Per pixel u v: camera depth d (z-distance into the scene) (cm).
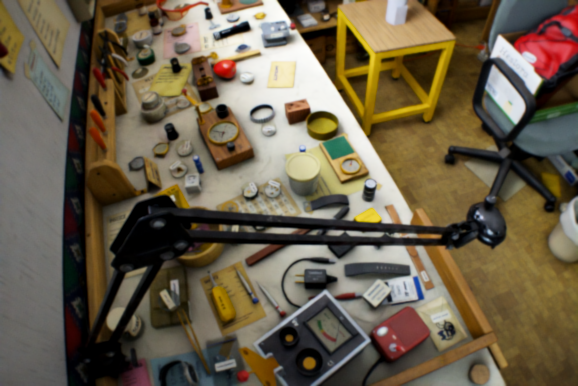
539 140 137.7
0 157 49.1
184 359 61.1
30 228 52.8
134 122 94.4
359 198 77.1
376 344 58.6
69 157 75.5
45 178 62.2
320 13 216.0
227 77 98.6
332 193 78.1
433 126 209.7
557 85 126.5
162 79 103.3
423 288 65.6
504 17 131.2
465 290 59.5
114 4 126.0
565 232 145.4
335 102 93.3
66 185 70.5
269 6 122.8
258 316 64.7
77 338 56.5
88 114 90.1
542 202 177.1
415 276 66.9
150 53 107.2
